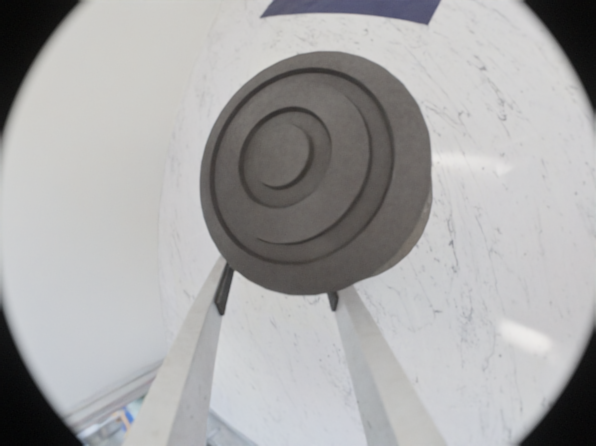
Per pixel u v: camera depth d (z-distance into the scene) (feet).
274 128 0.217
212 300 0.206
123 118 0.688
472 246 0.372
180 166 0.912
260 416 0.702
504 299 0.320
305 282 0.200
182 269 0.902
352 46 0.495
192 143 0.864
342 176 0.183
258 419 0.711
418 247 0.440
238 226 0.252
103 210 0.699
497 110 0.318
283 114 0.221
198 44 0.908
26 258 0.382
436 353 0.395
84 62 0.431
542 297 0.267
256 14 0.708
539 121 0.263
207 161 0.273
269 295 0.642
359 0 0.463
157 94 0.815
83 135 0.533
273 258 0.227
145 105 0.775
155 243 1.034
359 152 0.175
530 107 0.271
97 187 0.651
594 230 0.203
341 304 0.219
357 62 0.169
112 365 0.708
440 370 0.383
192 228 0.843
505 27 0.264
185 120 0.921
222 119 0.261
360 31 0.477
